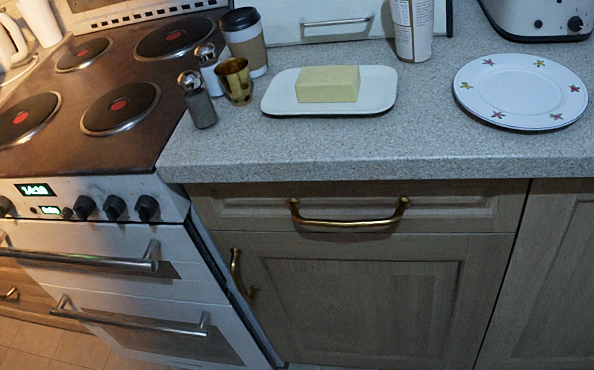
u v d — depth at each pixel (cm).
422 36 60.3
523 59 57.1
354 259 72.2
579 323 76.7
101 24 106.7
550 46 61.0
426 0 56.3
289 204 63.5
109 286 90.4
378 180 57.8
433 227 62.8
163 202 64.9
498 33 66.1
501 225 59.9
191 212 71.9
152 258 70.0
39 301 119.8
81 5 107.9
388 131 53.7
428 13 57.9
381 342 94.4
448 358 95.7
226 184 63.7
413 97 57.7
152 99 71.6
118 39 99.6
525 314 76.6
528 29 60.3
